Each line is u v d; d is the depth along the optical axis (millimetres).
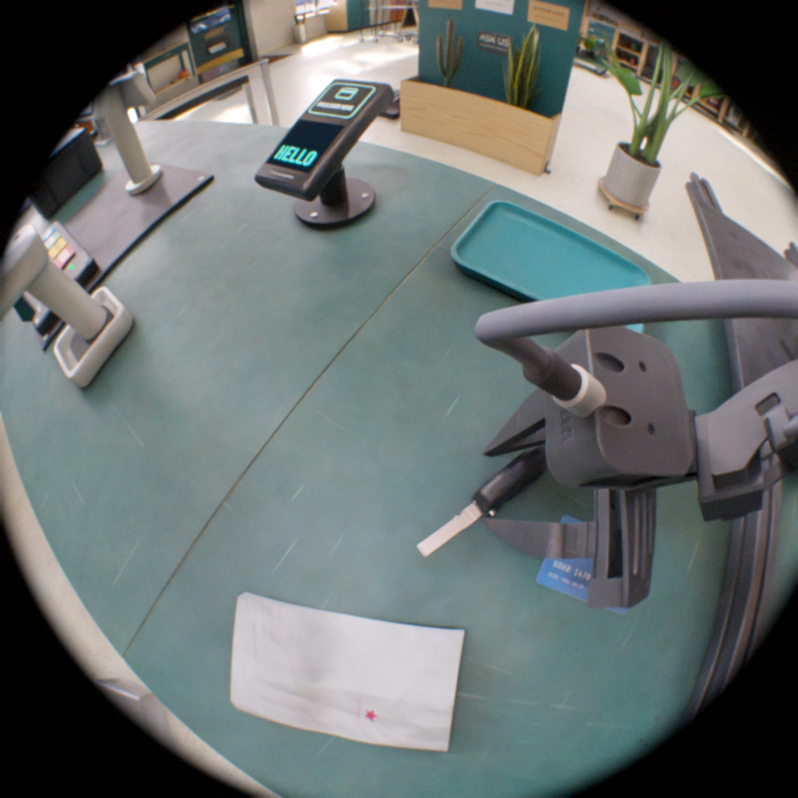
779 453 124
